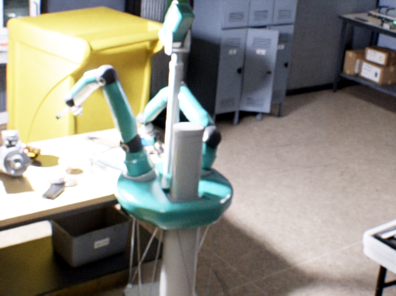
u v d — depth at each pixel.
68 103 3.188
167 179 3.242
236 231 4.809
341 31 7.938
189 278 3.235
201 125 3.051
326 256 4.614
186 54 6.771
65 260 3.848
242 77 6.639
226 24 6.284
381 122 7.301
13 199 3.327
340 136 6.782
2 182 3.481
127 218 3.973
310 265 4.488
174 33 3.070
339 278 4.377
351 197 5.507
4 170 3.394
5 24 5.122
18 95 4.561
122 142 3.141
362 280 4.383
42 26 4.321
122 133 3.106
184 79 6.854
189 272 3.223
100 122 4.634
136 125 3.127
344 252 4.687
